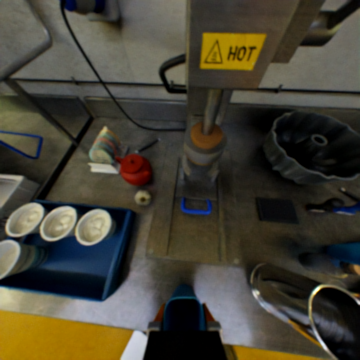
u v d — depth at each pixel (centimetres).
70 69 45.9
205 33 9.8
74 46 40.0
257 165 42.8
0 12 35.0
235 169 42.2
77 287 27.5
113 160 39.8
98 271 29.3
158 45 37.9
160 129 50.2
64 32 37.4
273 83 43.7
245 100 49.6
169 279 28.8
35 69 47.0
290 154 40.4
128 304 26.9
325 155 42.2
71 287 27.1
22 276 29.0
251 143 47.4
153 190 39.0
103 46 39.3
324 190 38.4
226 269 29.6
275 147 35.3
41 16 35.0
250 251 31.2
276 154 36.1
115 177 41.3
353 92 42.6
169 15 32.6
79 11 25.0
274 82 43.4
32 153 46.4
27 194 37.1
